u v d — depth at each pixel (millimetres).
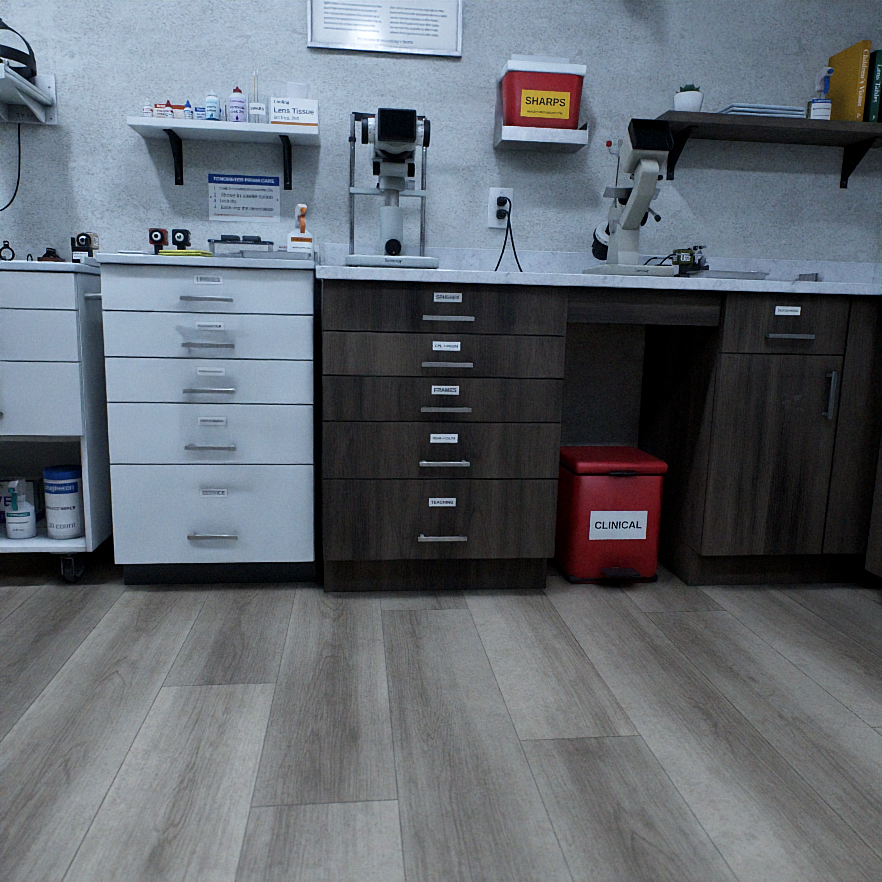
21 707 1399
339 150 2242
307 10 2152
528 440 1921
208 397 1891
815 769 1268
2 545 1956
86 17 2105
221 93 2178
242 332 1873
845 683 1573
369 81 2219
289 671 1564
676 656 1679
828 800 1186
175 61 2150
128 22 2120
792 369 1971
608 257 2143
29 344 1849
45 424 1885
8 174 2150
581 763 1268
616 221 2085
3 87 1944
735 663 1652
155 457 1901
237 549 1965
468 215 2317
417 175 2280
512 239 2196
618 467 2064
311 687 1500
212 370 1880
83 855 1027
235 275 1848
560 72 2156
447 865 1026
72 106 2140
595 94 2299
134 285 1825
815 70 2363
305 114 2084
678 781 1225
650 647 1722
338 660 1619
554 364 1895
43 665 1563
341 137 2236
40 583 2019
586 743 1328
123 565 2175
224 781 1195
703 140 2360
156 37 2134
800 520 2048
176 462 1909
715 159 2375
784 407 1986
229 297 1825
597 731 1367
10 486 1959
